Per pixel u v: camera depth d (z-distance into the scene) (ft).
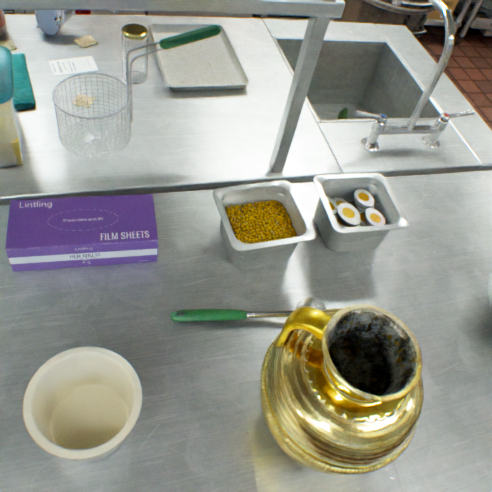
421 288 3.429
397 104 5.536
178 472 2.429
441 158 4.403
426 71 5.344
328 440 2.052
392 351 2.226
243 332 2.979
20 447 2.367
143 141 3.860
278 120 4.321
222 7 2.661
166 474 2.413
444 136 4.627
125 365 2.369
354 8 8.138
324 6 2.812
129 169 3.648
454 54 12.125
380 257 3.540
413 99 5.249
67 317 2.838
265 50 5.013
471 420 2.871
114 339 2.807
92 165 3.609
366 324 2.247
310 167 4.009
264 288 3.202
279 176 3.880
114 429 2.490
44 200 3.044
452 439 2.778
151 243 3.017
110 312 2.907
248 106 4.372
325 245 3.520
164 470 2.423
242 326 3.003
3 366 2.597
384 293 3.346
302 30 5.416
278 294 3.192
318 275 3.343
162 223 3.387
